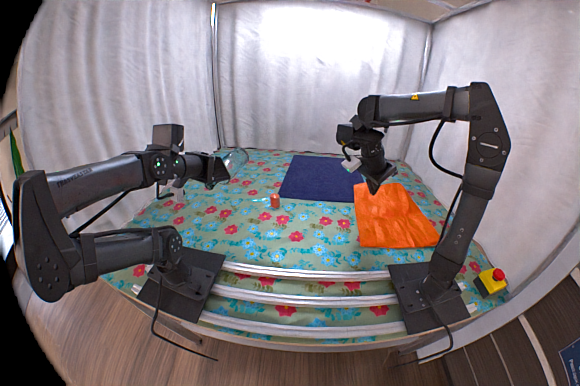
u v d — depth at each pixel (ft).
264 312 1.009
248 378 1.832
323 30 2.670
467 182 0.762
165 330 2.069
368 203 2.270
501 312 1.189
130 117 1.312
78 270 0.219
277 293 1.157
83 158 0.791
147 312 1.240
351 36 2.742
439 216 2.184
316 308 1.090
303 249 1.573
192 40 2.059
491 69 1.477
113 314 1.689
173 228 0.949
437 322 0.909
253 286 1.173
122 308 1.943
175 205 1.811
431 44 2.656
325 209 2.146
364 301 1.105
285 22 2.555
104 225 1.028
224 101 3.244
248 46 2.758
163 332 2.013
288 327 0.898
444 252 0.916
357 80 3.139
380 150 1.308
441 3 1.721
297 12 2.460
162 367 1.397
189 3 1.629
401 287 1.177
